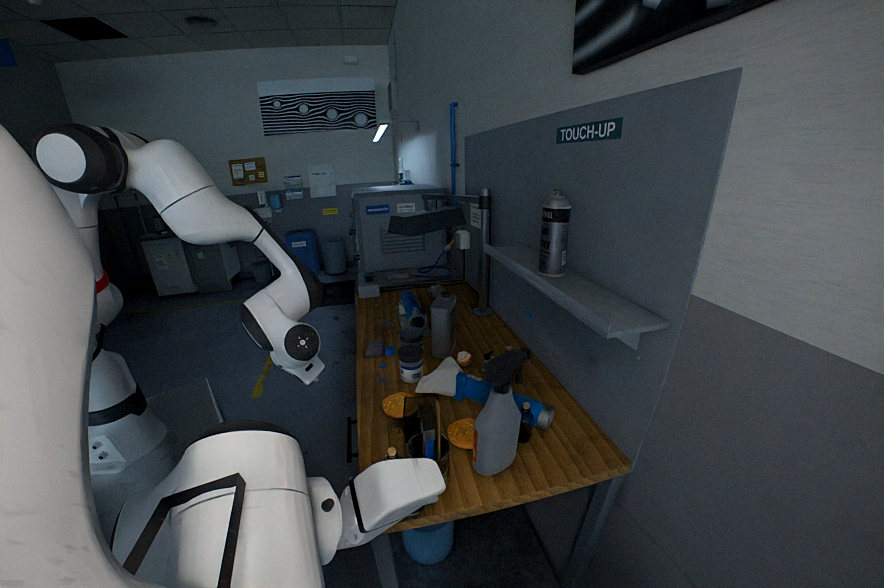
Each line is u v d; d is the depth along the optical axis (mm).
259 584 158
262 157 4404
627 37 508
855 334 297
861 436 296
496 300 1373
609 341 702
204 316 3666
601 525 725
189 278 4276
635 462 653
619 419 684
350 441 860
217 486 187
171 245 4065
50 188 90
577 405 831
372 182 4870
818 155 311
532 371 986
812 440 341
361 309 1461
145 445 657
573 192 769
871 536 288
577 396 844
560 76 757
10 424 66
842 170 293
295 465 232
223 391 2348
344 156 4646
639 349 613
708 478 483
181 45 3497
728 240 427
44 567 67
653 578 605
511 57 980
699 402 497
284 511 197
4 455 64
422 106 2405
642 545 636
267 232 619
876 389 283
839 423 314
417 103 2582
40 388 74
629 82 557
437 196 1351
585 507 849
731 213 417
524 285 1102
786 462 370
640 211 572
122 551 195
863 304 289
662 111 489
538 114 885
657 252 546
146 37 3171
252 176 4470
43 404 74
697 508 504
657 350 567
